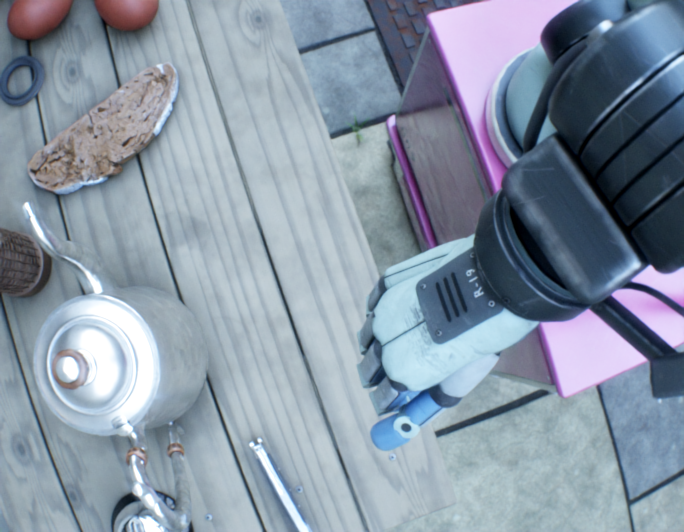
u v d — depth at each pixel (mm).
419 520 1326
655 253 202
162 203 594
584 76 195
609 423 1365
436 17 788
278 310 587
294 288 589
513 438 1350
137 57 608
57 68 605
